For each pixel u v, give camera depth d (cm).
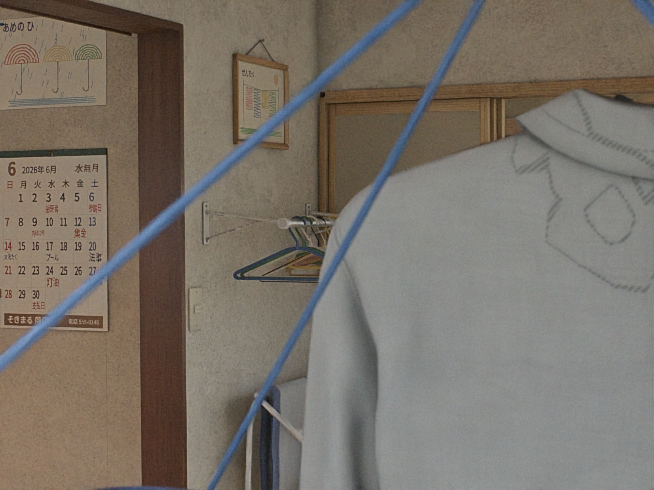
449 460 81.3
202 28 390.0
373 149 459.0
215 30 397.3
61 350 403.6
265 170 428.0
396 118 455.5
